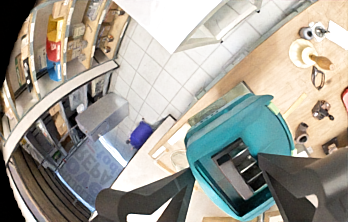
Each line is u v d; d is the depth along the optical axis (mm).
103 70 1271
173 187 71
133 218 799
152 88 1584
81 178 2143
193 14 332
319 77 292
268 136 95
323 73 265
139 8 335
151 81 1526
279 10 775
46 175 774
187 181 88
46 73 557
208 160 90
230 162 77
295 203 53
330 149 362
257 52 313
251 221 492
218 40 915
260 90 372
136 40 1236
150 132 1918
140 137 1733
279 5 746
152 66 1400
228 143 91
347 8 130
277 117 94
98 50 1297
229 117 73
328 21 191
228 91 400
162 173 1259
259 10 789
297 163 51
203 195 984
